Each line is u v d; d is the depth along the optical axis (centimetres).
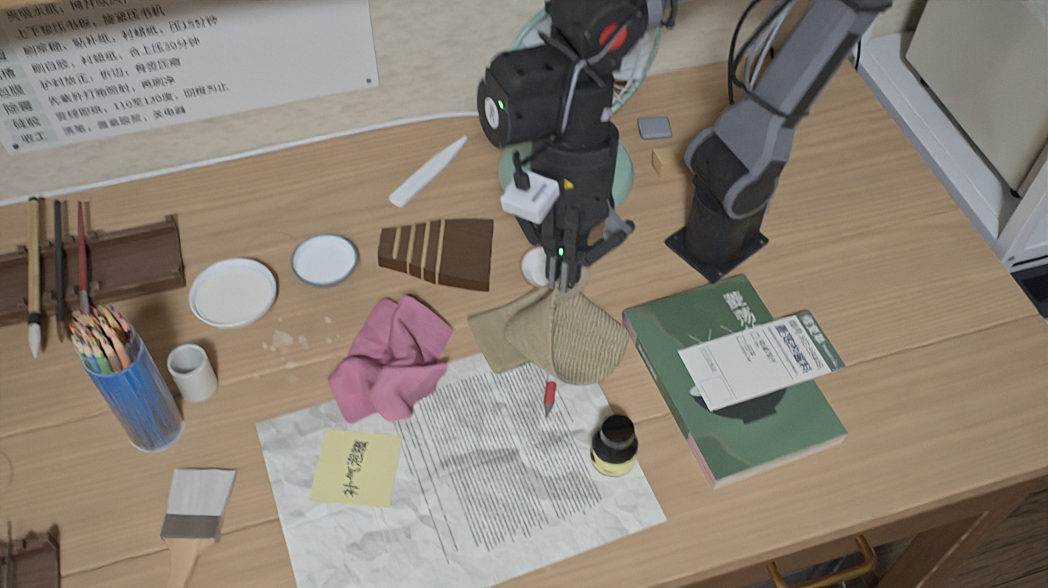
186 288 107.3
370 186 116.9
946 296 108.7
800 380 99.3
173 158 117.6
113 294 104.8
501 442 96.6
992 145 117.9
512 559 89.4
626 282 109.0
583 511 92.4
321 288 107.6
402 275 108.9
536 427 97.7
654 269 110.2
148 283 105.1
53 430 96.5
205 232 112.1
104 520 91.0
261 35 107.5
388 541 90.2
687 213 115.3
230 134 117.4
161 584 87.5
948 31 120.9
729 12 126.3
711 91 128.2
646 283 109.3
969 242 113.5
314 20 108.0
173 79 108.4
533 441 96.7
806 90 93.7
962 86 120.7
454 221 111.1
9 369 100.6
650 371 101.5
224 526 90.9
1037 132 110.3
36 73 102.9
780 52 94.6
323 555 89.3
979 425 98.9
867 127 124.7
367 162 119.3
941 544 123.8
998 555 169.6
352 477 93.9
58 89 105.1
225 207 114.4
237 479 93.7
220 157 118.5
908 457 96.6
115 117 110.0
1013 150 114.7
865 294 108.6
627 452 92.2
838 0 89.4
